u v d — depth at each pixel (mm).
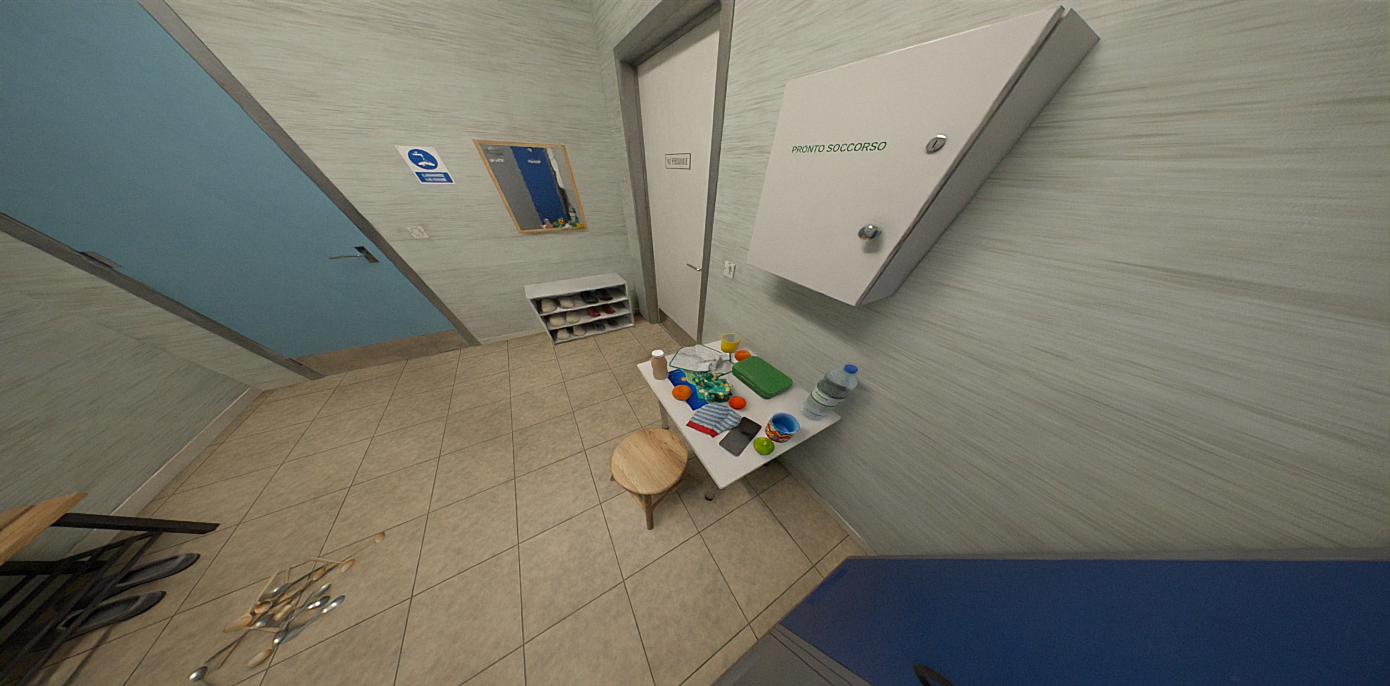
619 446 1012
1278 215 264
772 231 639
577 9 1208
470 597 908
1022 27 264
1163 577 320
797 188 539
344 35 1000
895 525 865
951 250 483
